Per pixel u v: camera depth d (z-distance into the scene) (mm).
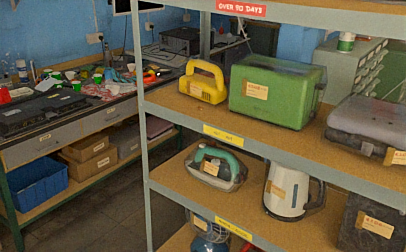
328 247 1114
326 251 1100
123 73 2917
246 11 886
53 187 2390
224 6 919
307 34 1247
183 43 3271
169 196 1362
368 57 1358
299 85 989
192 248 1647
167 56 3274
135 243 2346
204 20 1449
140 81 1225
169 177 1411
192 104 1226
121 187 2860
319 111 1196
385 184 846
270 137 1030
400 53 1597
